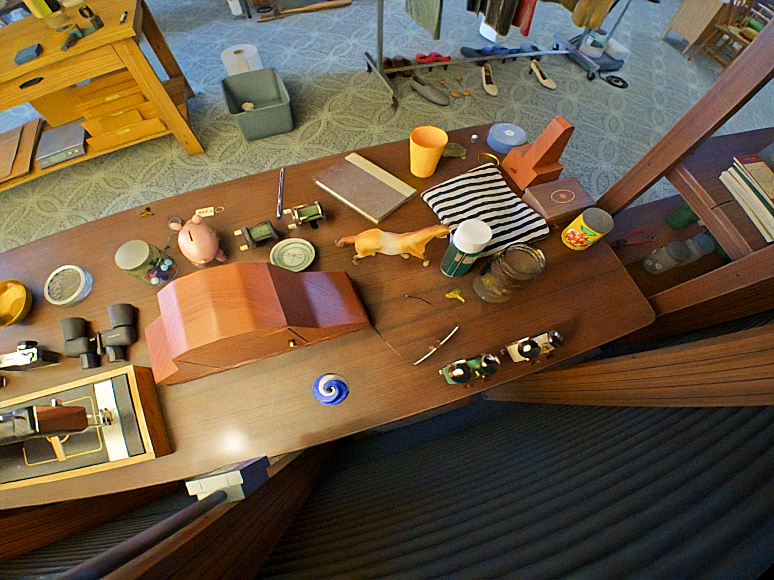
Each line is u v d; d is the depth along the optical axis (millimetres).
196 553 243
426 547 298
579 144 1941
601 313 742
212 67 2232
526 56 2329
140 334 709
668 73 2368
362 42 2354
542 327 728
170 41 2424
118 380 605
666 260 1012
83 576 147
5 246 1616
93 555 442
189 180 1789
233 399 659
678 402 408
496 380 682
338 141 1905
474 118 2005
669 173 707
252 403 657
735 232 606
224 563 269
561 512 272
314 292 631
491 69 2234
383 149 929
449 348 708
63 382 658
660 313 837
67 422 445
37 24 1166
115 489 573
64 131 1641
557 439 514
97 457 543
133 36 1146
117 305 685
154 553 219
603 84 2224
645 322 733
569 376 667
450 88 2125
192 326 475
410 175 892
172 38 2445
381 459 807
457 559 251
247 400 659
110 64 1194
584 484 321
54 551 480
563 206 775
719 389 340
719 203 628
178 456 609
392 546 322
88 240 806
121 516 771
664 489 241
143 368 653
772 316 638
